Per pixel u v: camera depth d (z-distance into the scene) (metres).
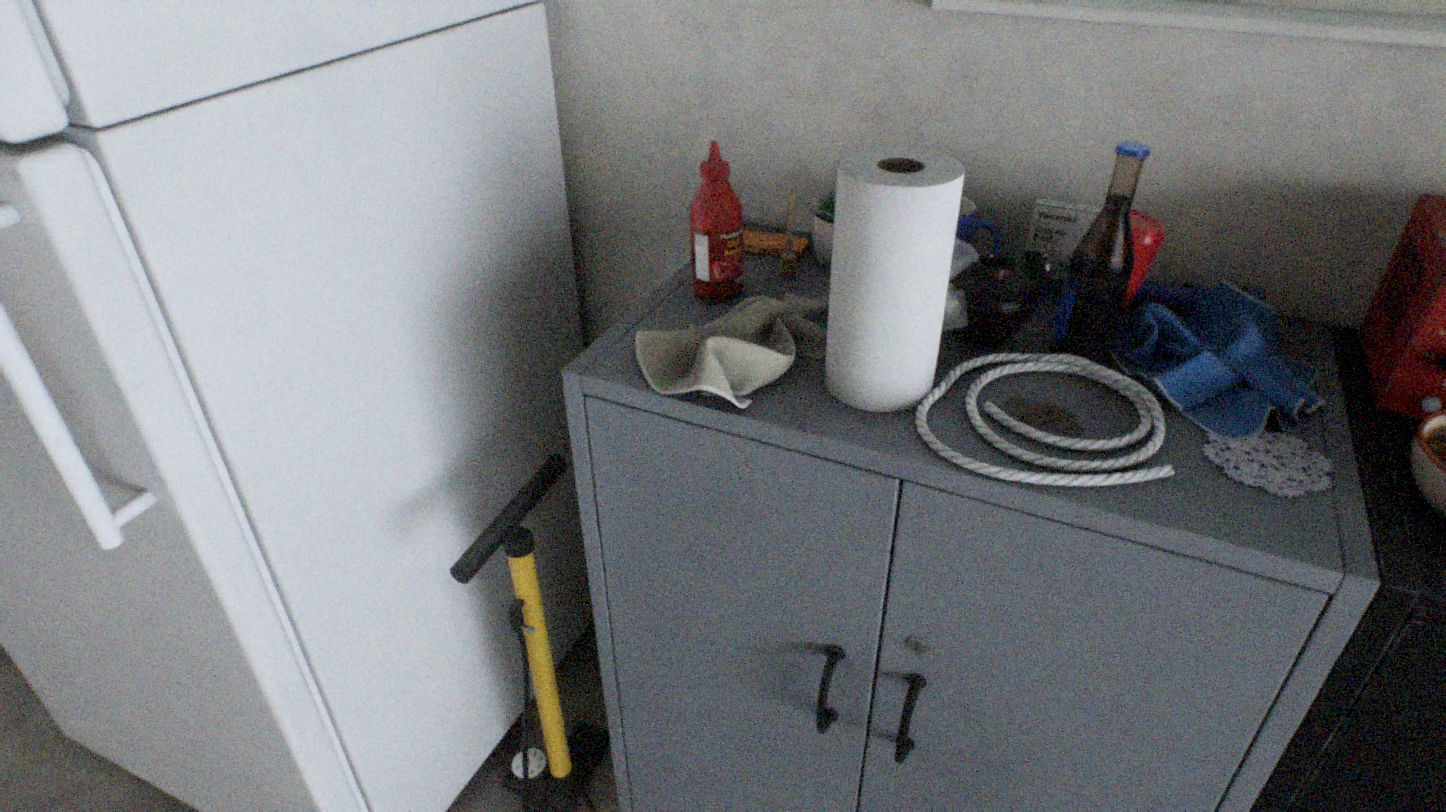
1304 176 0.953
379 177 1.003
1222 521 0.736
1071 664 0.851
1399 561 0.697
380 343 1.066
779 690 1.068
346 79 0.931
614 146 1.305
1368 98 0.894
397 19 0.974
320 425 1.010
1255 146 0.958
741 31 1.134
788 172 1.208
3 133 0.669
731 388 0.899
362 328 1.034
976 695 0.929
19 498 1.049
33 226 0.717
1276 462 0.798
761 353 0.890
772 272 1.133
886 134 1.123
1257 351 0.912
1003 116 1.052
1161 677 0.813
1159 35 0.942
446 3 1.034
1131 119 0.995
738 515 0.941
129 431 0.834
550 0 1.226
